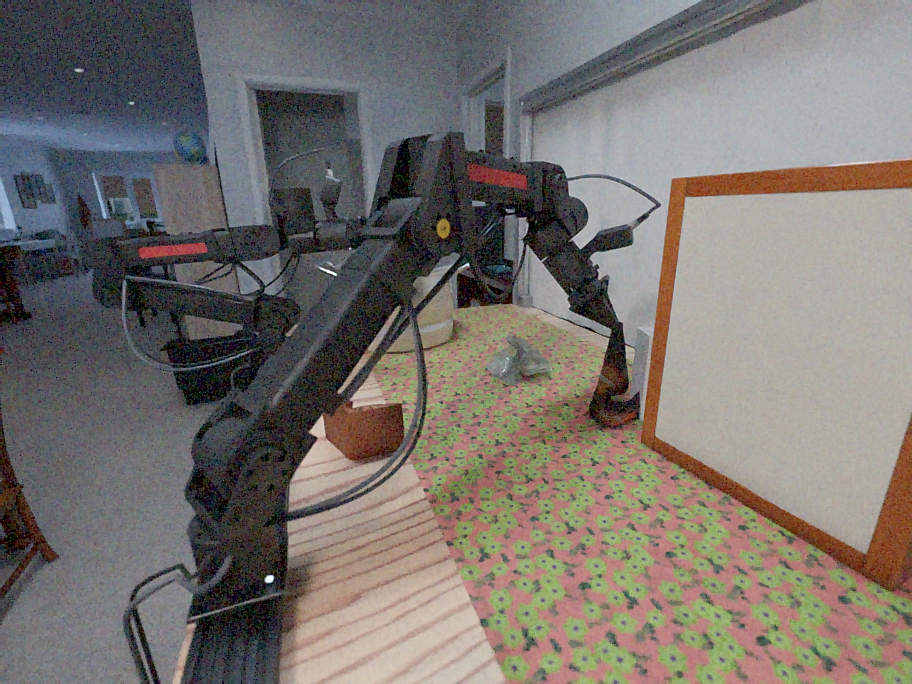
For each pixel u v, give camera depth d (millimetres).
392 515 459
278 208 726
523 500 478
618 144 970
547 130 1238
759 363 427
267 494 322
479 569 387
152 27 3405
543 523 442
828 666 301
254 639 307
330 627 336
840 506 380
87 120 6643
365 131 3191
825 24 573
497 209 609
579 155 1110
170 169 2899
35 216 8647
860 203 339
